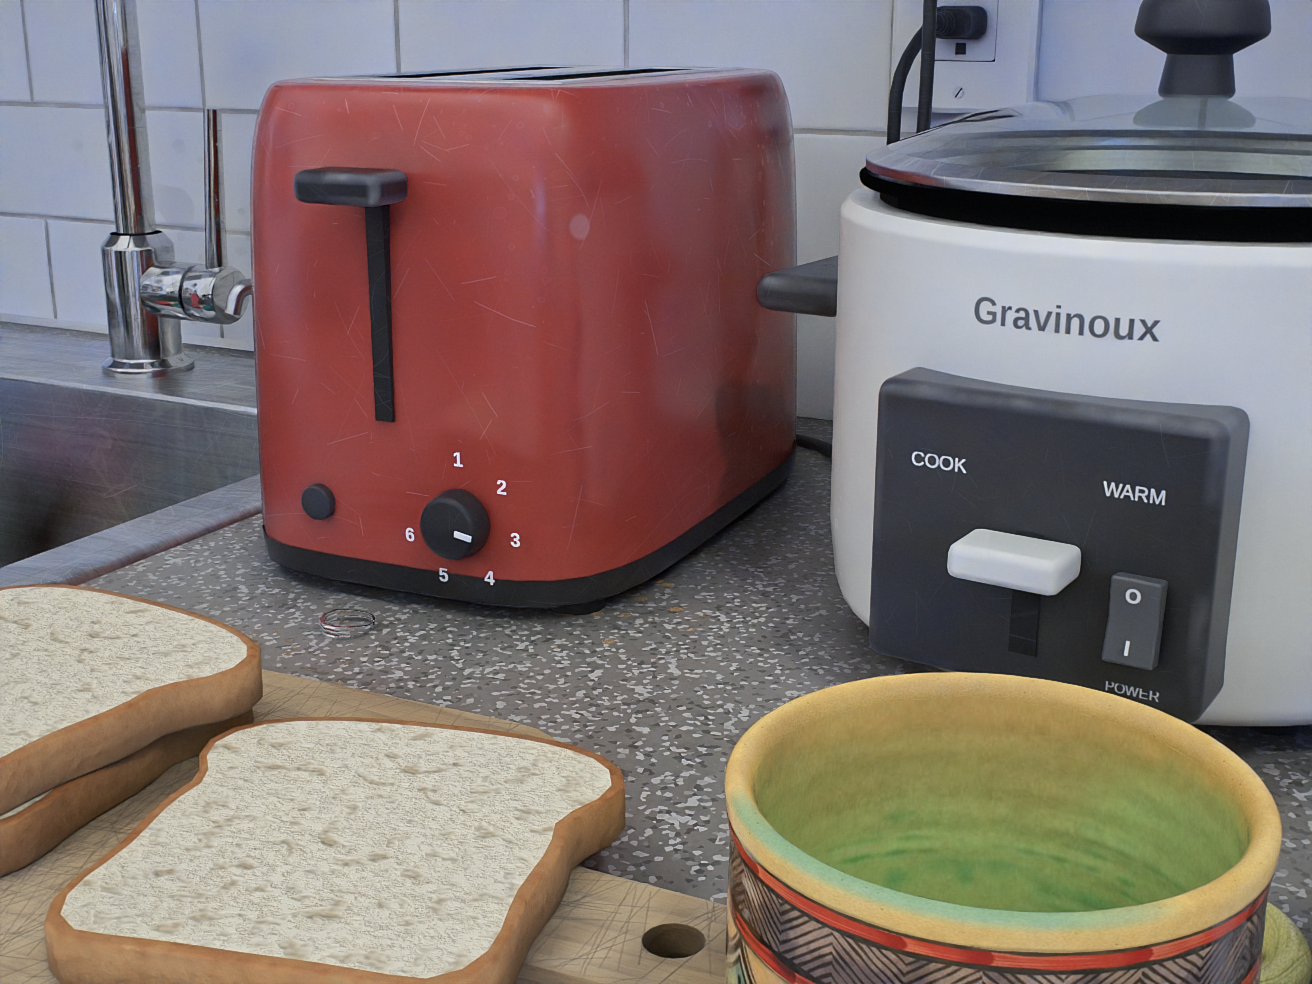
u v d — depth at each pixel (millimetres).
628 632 566
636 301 566
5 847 374
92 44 1036
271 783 392
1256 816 256
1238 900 236
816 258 843
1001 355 455
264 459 608
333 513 591
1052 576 424
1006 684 306
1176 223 428
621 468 573
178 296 925
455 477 565
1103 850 304
